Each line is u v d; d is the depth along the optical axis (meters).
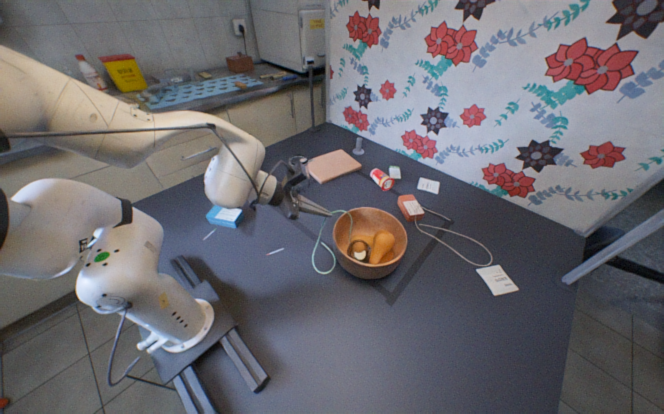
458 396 0.538
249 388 0.535
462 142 1.053
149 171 1.218
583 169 0.819
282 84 1.481
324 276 0.746
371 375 0.561
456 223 0.933
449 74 0.951
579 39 0.679
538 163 0.899
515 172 0.969
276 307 0.670
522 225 0.938
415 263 0.792
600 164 0.783
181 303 0.487
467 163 1.086
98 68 1.284
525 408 0.526
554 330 0.650
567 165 0.843
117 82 1.242
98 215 0.377
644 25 0.597
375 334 0.627
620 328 1.341
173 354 0.539
